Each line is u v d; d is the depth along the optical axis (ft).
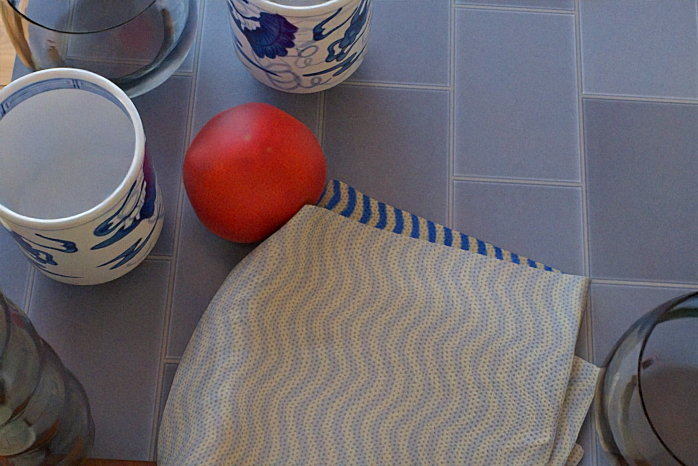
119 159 1.639
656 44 1.818
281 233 1.551
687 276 1.665
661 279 1.662
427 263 1.646
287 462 1.510
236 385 1.491
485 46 1.807
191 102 1.753
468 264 1.652
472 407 1.560
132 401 1.569
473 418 1.554
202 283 1.639
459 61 1.795
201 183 1.543
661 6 1.846
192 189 1.566
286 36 1.544
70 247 1.428
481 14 1.831
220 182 1.521
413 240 1.660
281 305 1.559
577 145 1.743
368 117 1.752
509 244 1.676
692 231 1.693
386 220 1.678
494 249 1.668
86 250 1.448
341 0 1.494
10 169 1.537
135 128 1.413
